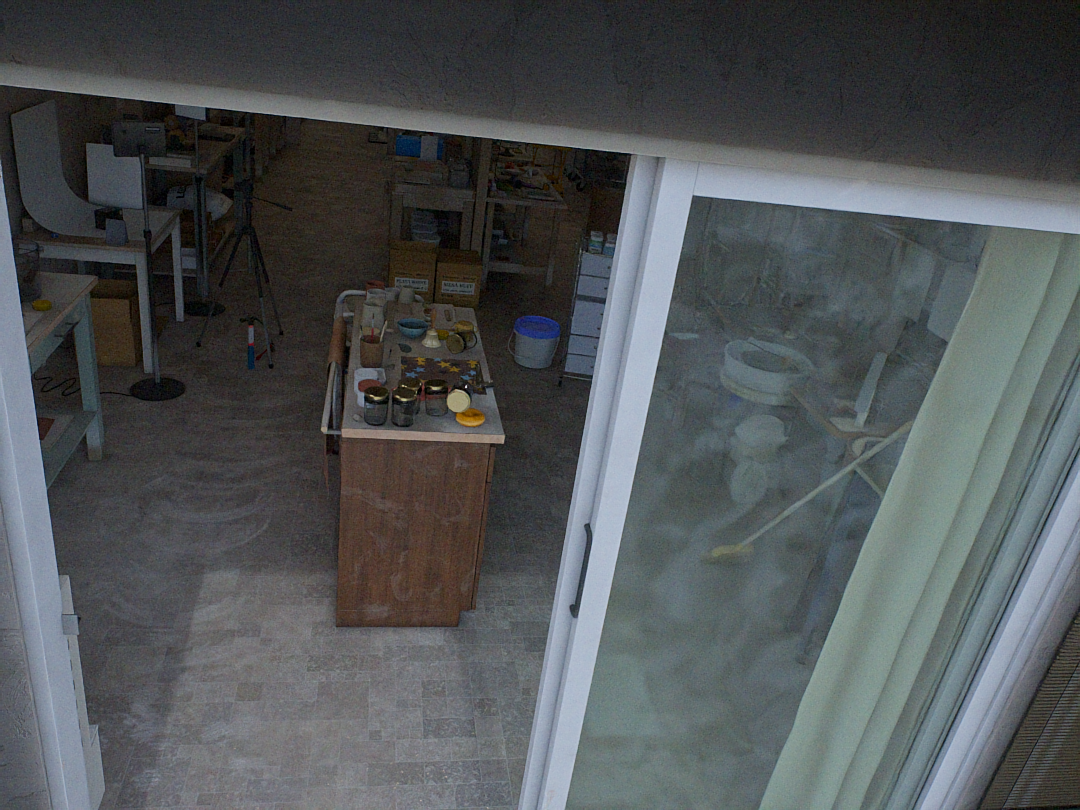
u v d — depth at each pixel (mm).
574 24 1195
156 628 3060
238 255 6942
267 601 3263
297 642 3087
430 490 2981
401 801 2549
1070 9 1290
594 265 5063
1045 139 1378
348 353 4369
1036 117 1359
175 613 3141
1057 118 1365
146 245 4324
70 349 4997
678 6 1205
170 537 3538
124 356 4867
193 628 3083
